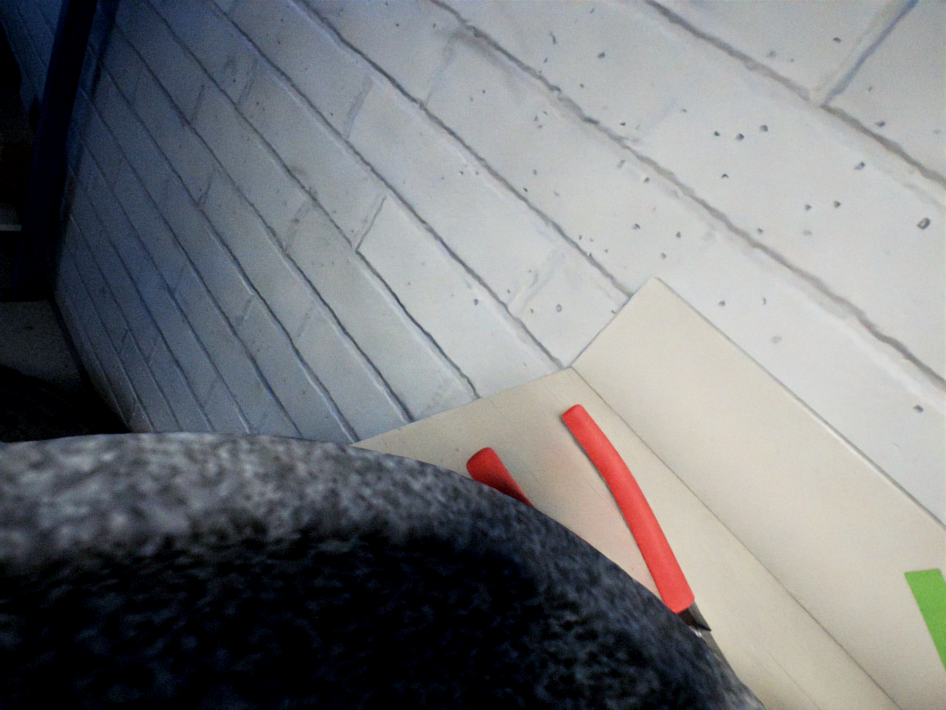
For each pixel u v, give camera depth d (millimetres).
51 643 53
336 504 71
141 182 837
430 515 79
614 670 85
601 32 374
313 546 69
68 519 51
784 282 319
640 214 368
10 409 755
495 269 444
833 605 300
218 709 68
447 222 471
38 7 1112
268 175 628
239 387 705
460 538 79
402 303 512
